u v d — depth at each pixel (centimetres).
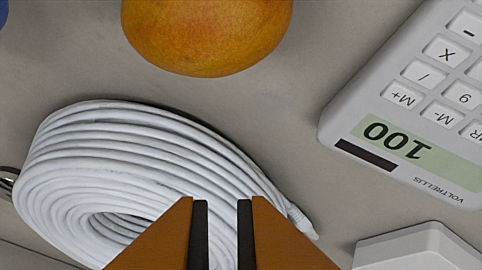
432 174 37.1
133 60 39.2
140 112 40.4
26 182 42.5
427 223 44.2
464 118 33.4
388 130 35.2
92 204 42.4
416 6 30.9
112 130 40.0
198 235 8.8
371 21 32.3
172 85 40.1
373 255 46.4
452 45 29.9
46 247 64.7
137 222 49.8
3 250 65.3
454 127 34.0
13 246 65.7
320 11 32.6
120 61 39.6
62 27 38.5
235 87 38.7
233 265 44.1
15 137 49.7
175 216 9.1
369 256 46.6
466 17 28.6
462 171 36.3
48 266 65.7
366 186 43.1
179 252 8.0
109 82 41.5
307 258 7.8
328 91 37.0
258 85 38.1
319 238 49.8
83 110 41.7
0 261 64.7
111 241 47.8
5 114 47.6
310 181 44.3
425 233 43.8
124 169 38.6
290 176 44.4
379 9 31.6
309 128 39.9
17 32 39.9
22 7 38.1
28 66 42.3
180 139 39.8
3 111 47.3
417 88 32.6
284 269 7.5
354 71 35.2
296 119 39.6
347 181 43.2
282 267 7.6
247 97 39.2
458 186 37.4
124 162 38.7
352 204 45.1
